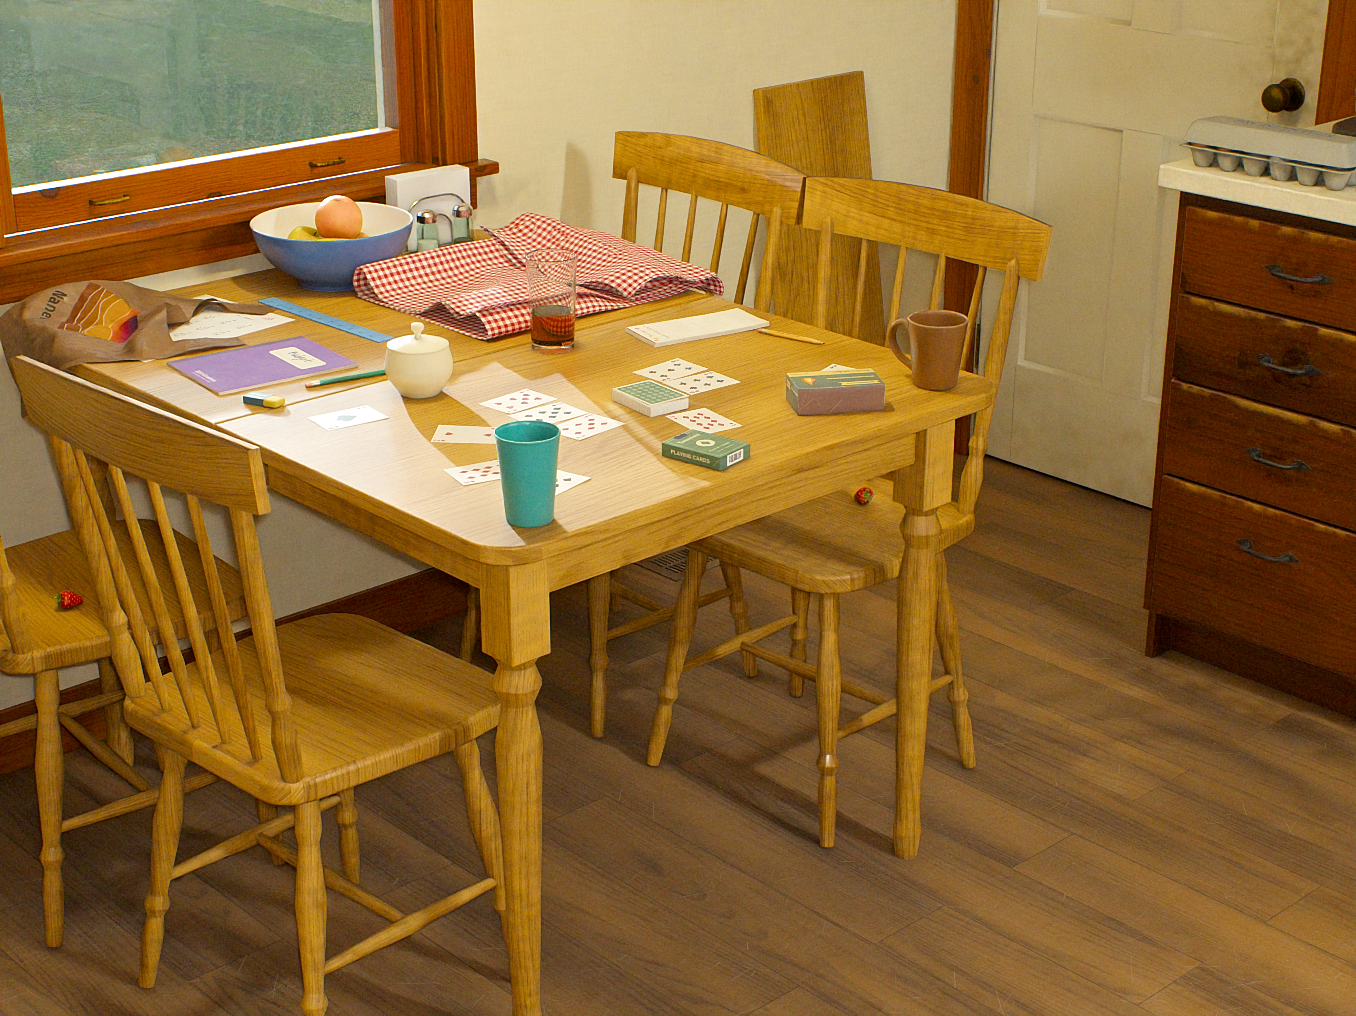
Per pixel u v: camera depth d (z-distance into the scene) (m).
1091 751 3.616
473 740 2.837
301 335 3.236
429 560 2.700
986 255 3.331
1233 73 4.197
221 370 3.065
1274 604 3.675
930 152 4.710
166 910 2.932
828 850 3.317
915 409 2.925
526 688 2.616
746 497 2.821
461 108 3.793
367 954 2.760
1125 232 4.478
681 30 4.119
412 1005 2.938
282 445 2.789
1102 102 4.439
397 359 2.934
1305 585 3.619
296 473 2.739
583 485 2.657
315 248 3.361
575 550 2.634
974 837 3.354
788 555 3.238
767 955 3.051
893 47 4.537
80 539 2.700
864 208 3.484
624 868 3.267
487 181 3.899
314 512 3.837
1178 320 3.674
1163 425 3.775
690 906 3.169
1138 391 4.555
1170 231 4.410
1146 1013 2.924
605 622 3.611
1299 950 3.067
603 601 3.599
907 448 3.023
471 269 3.514
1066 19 4.454
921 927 3.118
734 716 3.732
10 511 3.429
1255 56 4.153
